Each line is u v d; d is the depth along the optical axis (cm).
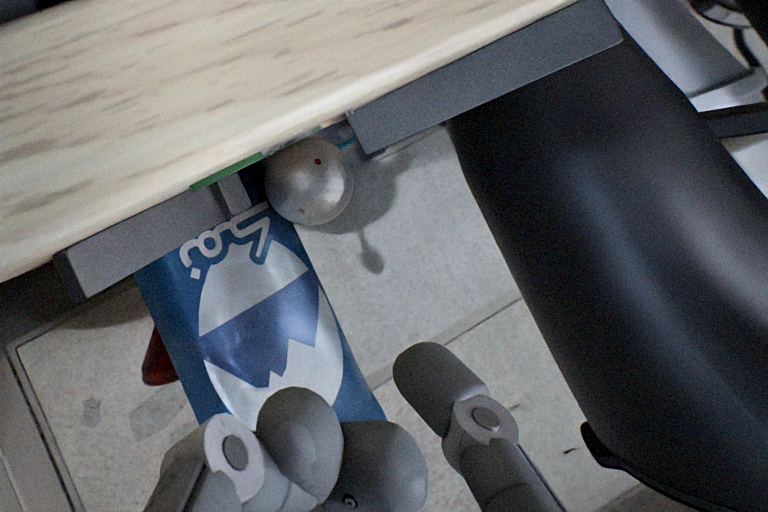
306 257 29.1
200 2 11.0
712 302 24.3
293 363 27.4
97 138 10.1
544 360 62.7
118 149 10.2
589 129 25.0
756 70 47.1
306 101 11.1
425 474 13.8
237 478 12.6
